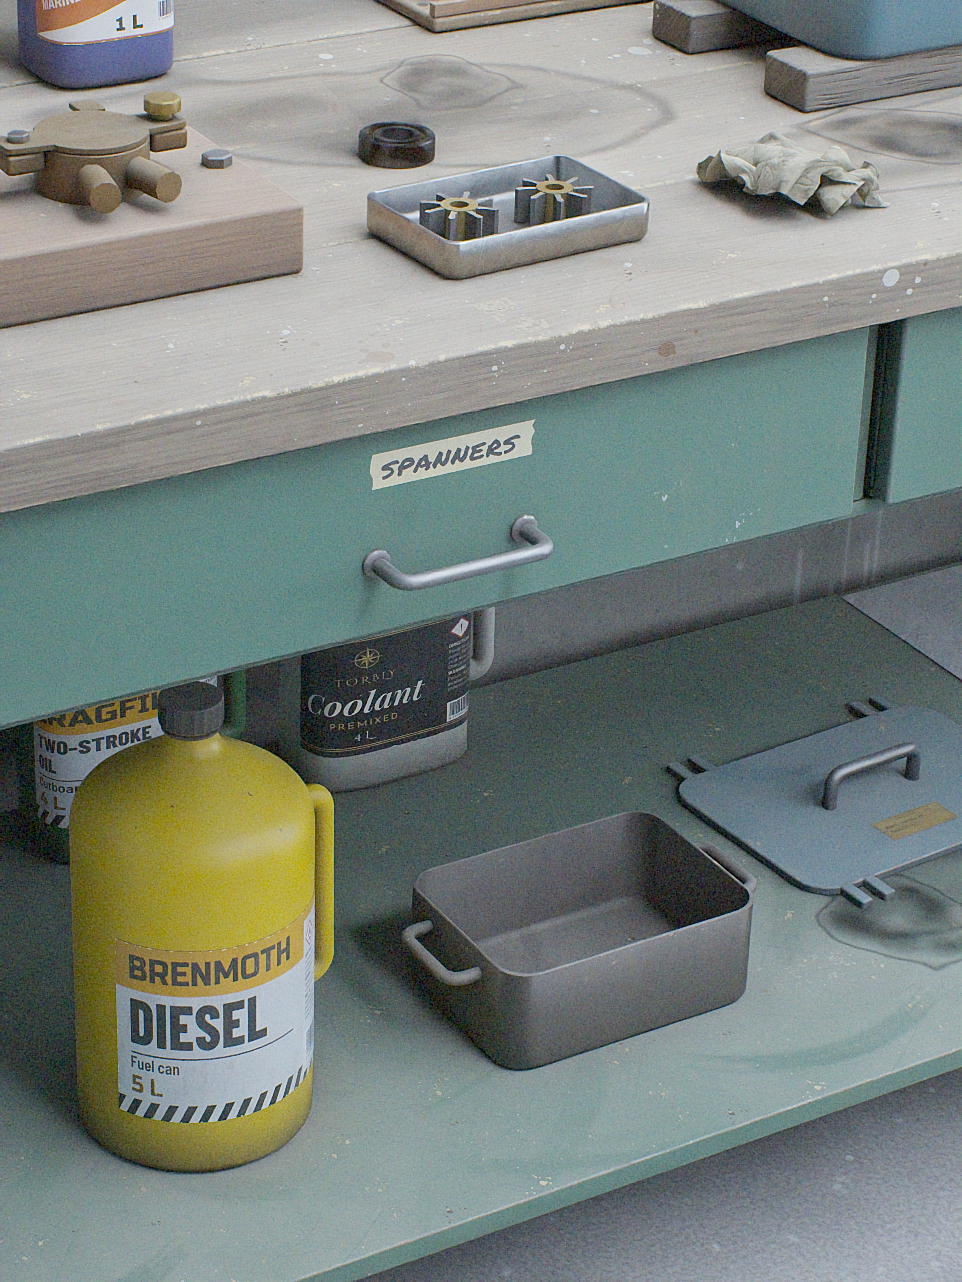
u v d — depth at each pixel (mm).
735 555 3052
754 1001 2447
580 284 1937
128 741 2548
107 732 2535
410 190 2008
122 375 1799
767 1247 2539
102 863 2144
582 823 2666
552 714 2824
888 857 2618
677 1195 2593
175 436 1765
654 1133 2299
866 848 2629
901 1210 2585
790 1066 2375
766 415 1999
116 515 1783
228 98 2218
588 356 1890
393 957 2485
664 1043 2396
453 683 2699
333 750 2669
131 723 2543
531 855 2486
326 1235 2188
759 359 1977
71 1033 2384
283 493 1835
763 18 2290
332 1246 2178
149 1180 2235
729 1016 2429
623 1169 2267
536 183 2013
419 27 2369
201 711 2138
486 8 2366
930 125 2206
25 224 1872
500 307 1902
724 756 2769
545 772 2736
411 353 1838
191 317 1874
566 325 1881
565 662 2998
